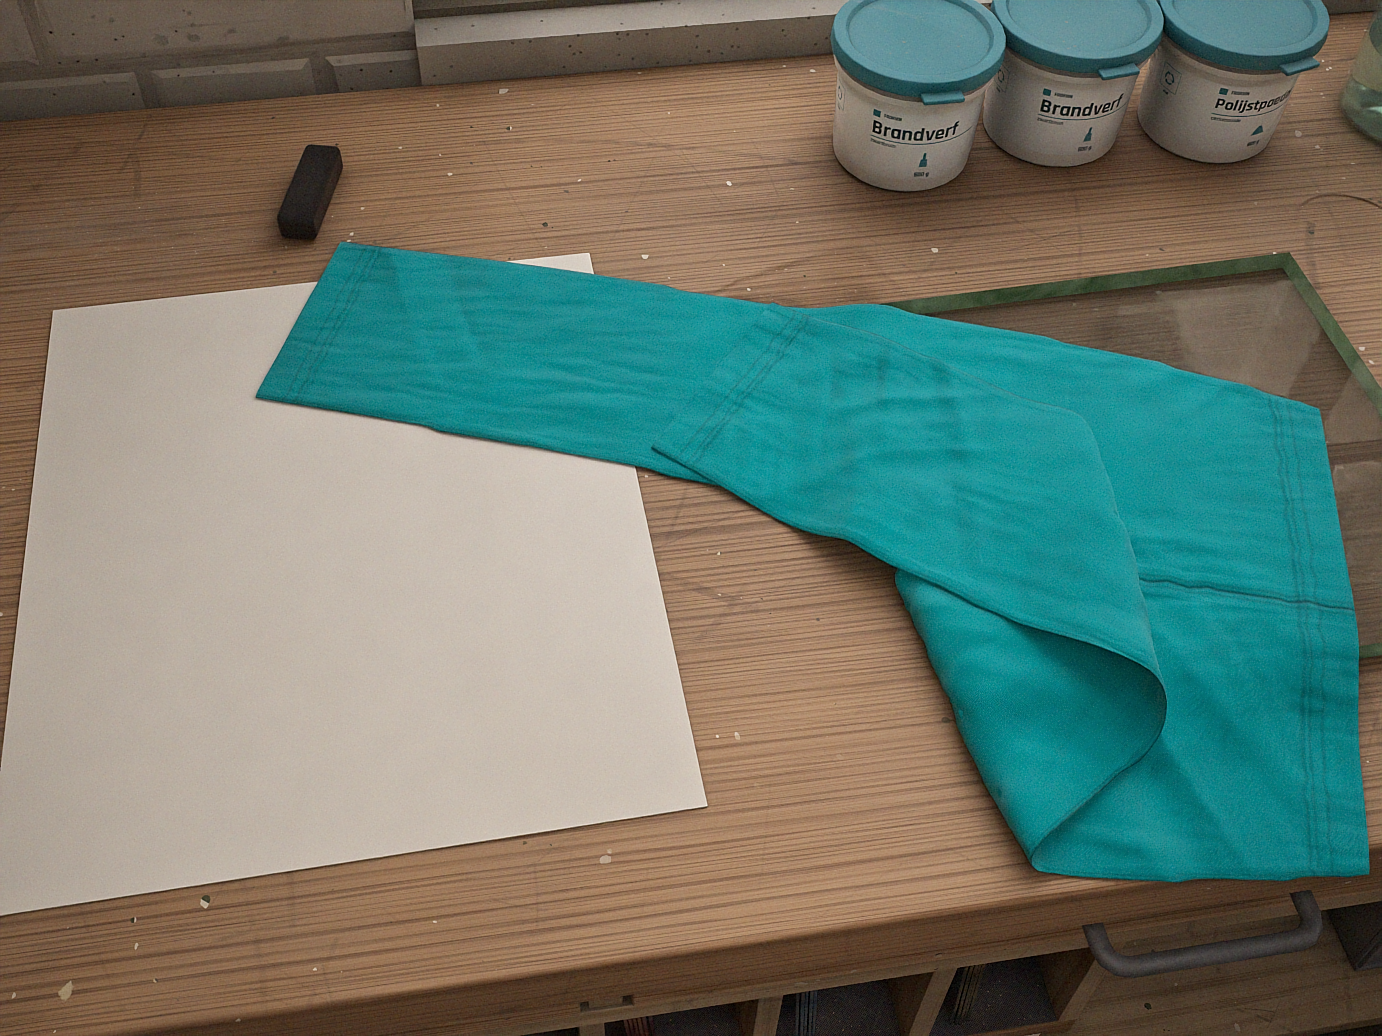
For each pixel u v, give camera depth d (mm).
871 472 741
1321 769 658
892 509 727
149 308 827
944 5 883
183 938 602
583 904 614
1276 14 885
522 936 605
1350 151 938
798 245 872
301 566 718
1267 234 886
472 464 760
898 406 769
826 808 644
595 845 631
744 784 650
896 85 835
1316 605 699
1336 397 803
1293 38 870
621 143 928
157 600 704
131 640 690
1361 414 796
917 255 868
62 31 917
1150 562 712
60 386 789
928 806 645
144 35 928
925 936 632
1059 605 680
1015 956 795
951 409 769
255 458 760
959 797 648
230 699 671
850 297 845
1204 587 704
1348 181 919
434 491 749
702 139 932
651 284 844
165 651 686
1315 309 841
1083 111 884
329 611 702
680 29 962
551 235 873
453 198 892
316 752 655
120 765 649
